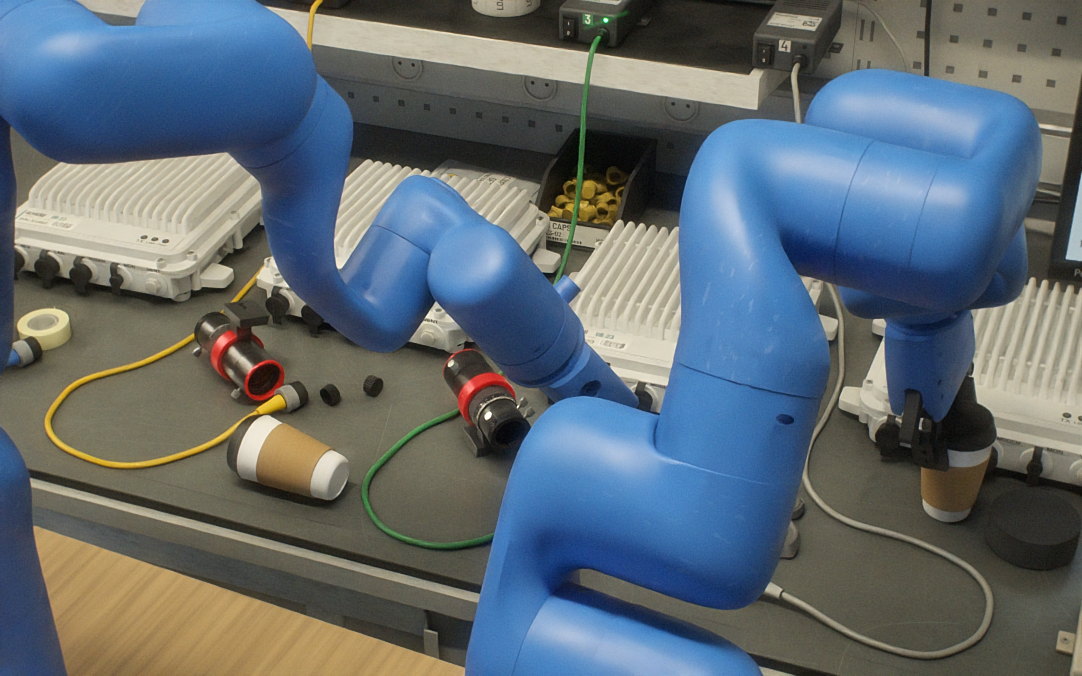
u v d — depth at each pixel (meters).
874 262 0.888
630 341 1.652
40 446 1.634
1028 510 1.478
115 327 1.815
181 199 1.879
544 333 1.246
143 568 1.425
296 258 1.173
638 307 1.683
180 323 1.820
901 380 1.390
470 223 1.216
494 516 1.531
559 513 0.898
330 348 1.773
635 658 0.888
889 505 1.535
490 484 1.571
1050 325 1.634
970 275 0.874
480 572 1.465
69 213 1.896
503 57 1.823
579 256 1.927
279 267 1.200
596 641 0.900
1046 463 1.531
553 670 0.899
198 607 1.383
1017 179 0.914
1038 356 1.578
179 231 1.855
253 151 1.111
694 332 0.875
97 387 1.719
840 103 0.996
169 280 1.826
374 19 1.869
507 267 1.187
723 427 0.861
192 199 1.877
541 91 2.052
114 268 1.829
